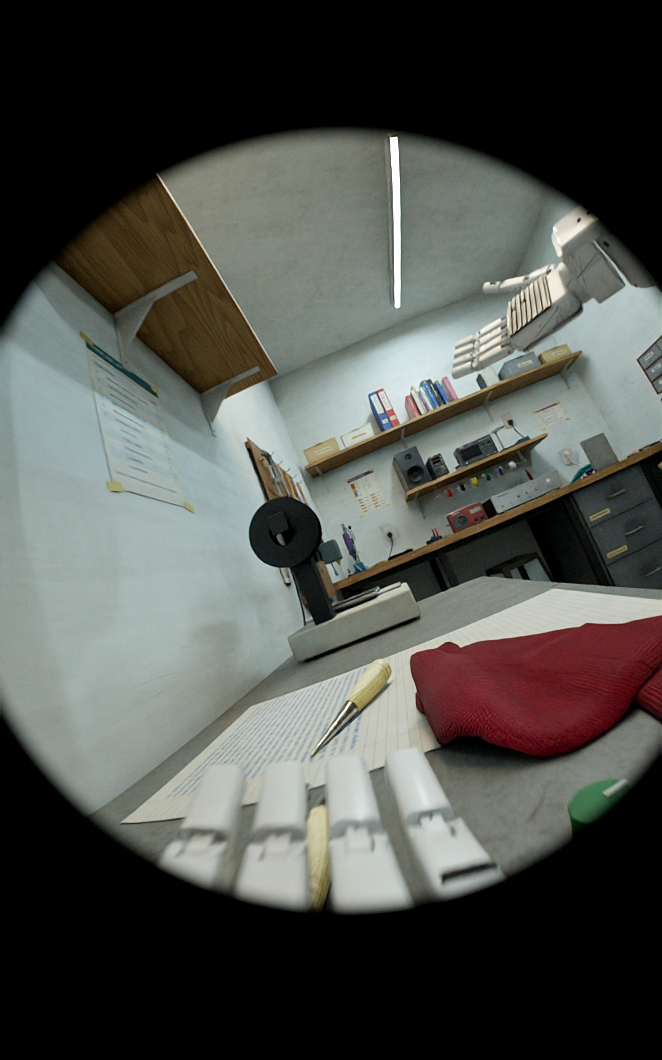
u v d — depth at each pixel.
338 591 1.928
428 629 0.538
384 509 2.456
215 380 0.985
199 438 0.882
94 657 0.339
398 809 0.088
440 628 0.511
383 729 0.250
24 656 0.262
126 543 0.465
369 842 0.073
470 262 2.229
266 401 2.233
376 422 2.554
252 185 1.297
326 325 2.367
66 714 0.278
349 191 1.483
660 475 1.986
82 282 0.550
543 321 0.350
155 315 0.700
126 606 0.417
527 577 1.988
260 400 2.025
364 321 2.471
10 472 0.317
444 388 2.363
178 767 0.321
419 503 2.426
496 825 0.117
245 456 1.233
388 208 1.609
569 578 2.052
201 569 0.636
